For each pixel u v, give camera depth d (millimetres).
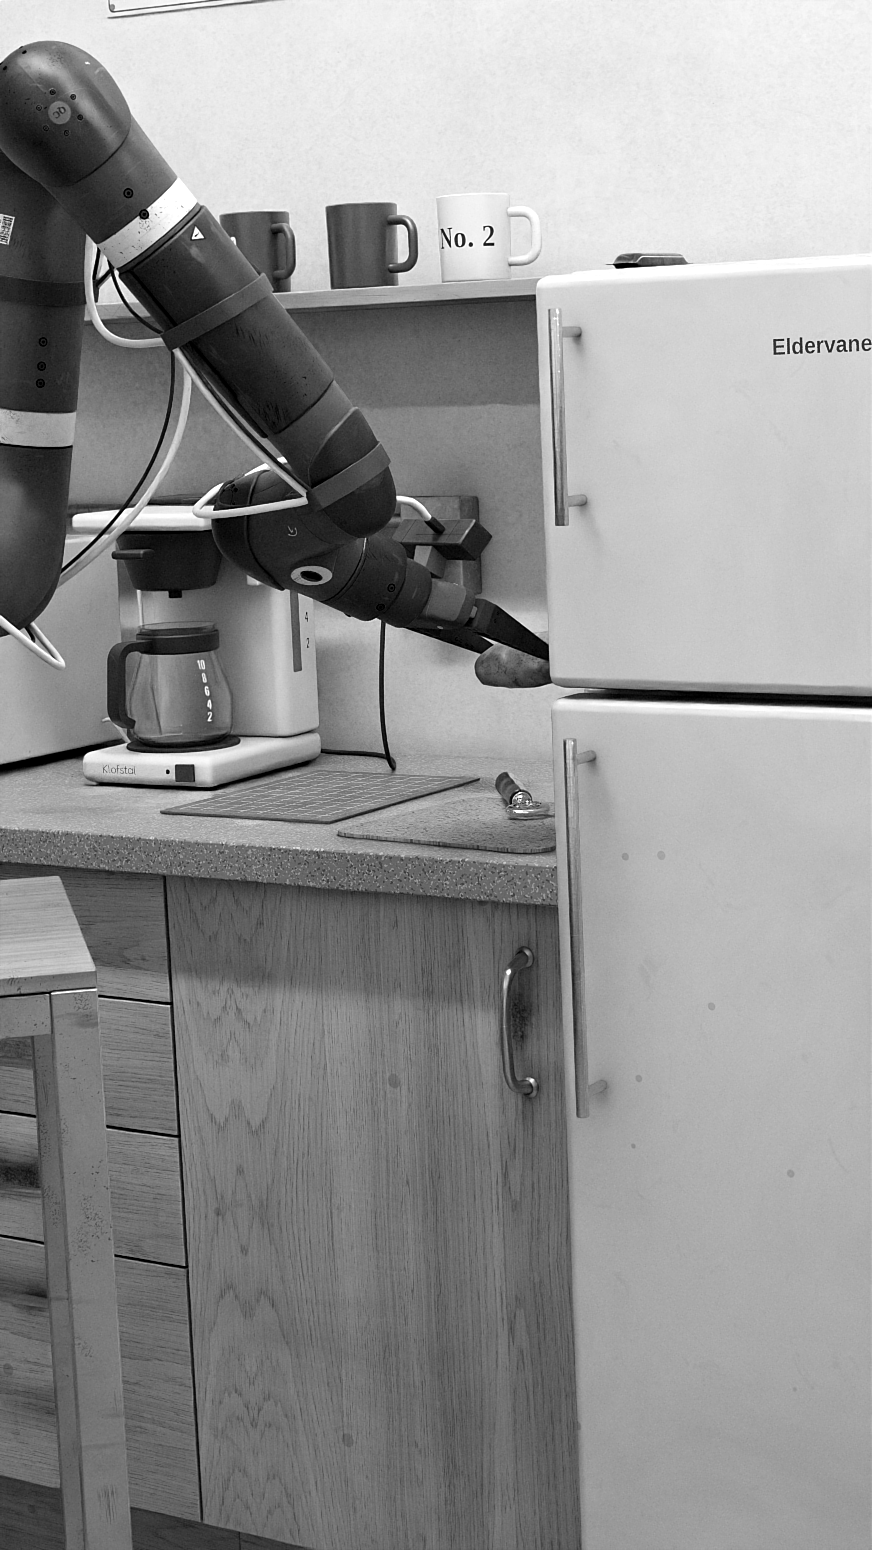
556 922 2619
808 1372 2421
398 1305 2788
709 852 2397
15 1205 3051
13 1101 3029
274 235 3194
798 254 2994
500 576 3257
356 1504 2856
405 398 3291
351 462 2341
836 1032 2357
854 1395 2400
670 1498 2518
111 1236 2279
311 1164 2820
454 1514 2789
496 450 3234
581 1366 2549
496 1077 2682
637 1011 2460
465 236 3031
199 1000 2867
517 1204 2691
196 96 3387
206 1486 2963
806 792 2338
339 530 2380
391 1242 2780
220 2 3344
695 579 2364
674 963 2432
